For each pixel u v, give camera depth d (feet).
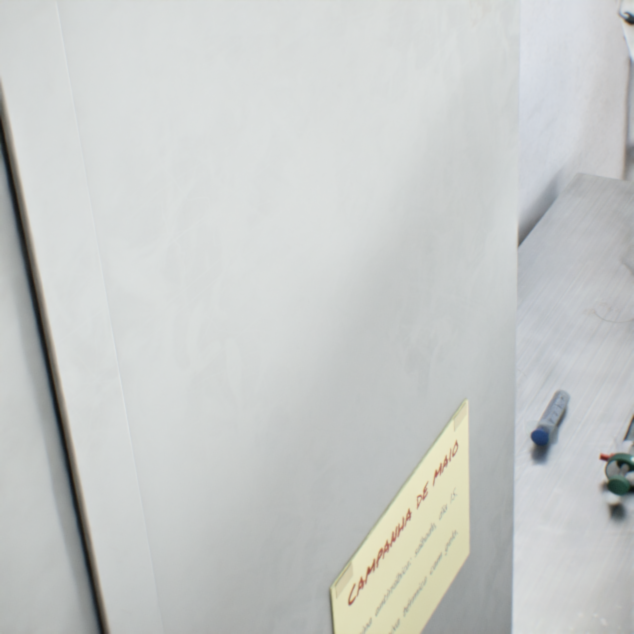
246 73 1.621
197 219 1.587
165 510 1.654
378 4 1.904
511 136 2.512
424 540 2.506
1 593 1.391
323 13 1.764
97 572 1.516
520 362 5.925
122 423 1.500
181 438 1.654
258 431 1.833
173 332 1.589
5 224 1.283
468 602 2.847
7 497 1.368
